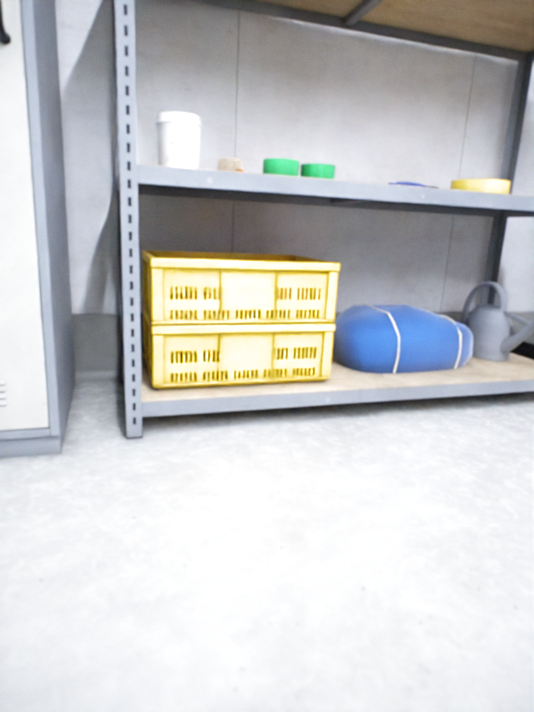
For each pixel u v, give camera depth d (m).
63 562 0.819
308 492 1.074
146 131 1.620
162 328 1.314
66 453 1.199
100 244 1.666
